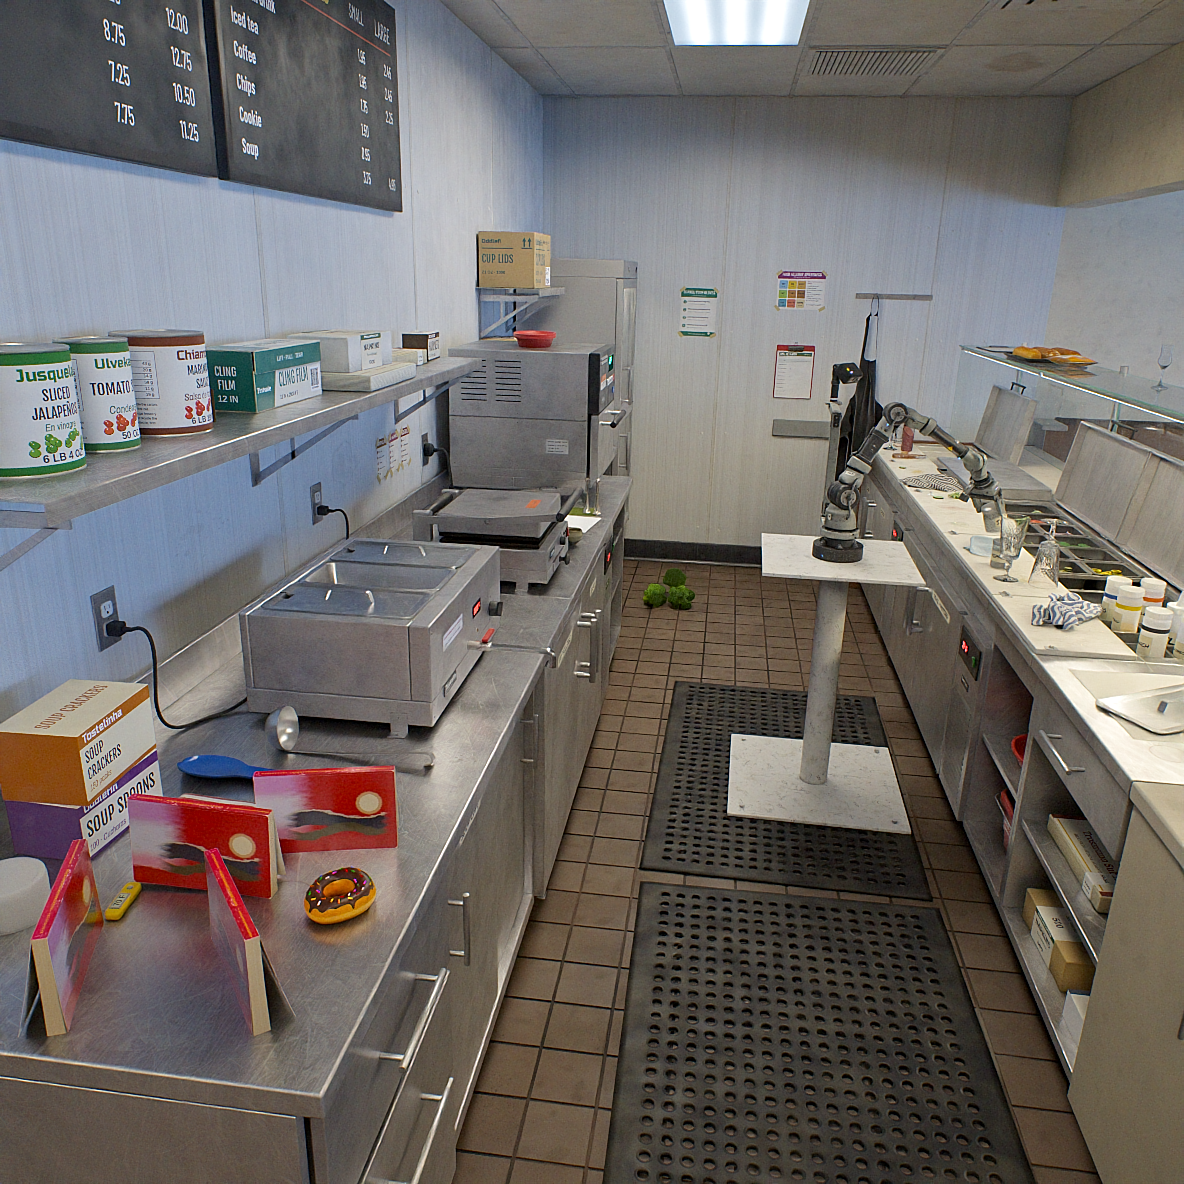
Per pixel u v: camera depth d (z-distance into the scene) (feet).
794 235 18.485
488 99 14.437
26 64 5.018
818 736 11.462
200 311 6.996
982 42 13.358
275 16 7.609
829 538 10.767
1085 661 7.936
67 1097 3.797
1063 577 10.476
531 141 17.552
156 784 5.486
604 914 9.345
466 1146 6.840
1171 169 13.039
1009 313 18.397
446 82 12.368
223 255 7.260
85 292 5.741
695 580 19.607
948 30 12.761
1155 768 6.206
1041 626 8.564
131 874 4.884
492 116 14.701
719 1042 7.770
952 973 8.607
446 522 9.317
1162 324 18.097
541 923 9.193
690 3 11.760
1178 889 5.449
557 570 10.010
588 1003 8.203
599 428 12.632
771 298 18.897
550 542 9.561
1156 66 13.734
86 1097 3.782
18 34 4.950
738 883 9.870
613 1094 7.254
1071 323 18.304
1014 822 8.553
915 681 12.670
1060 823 8.108
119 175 5.985
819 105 17.738
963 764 10.123
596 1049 7.720
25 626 5.423
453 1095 5.857
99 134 5.622
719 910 9.383
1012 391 16.700
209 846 4.678
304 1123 3.873
